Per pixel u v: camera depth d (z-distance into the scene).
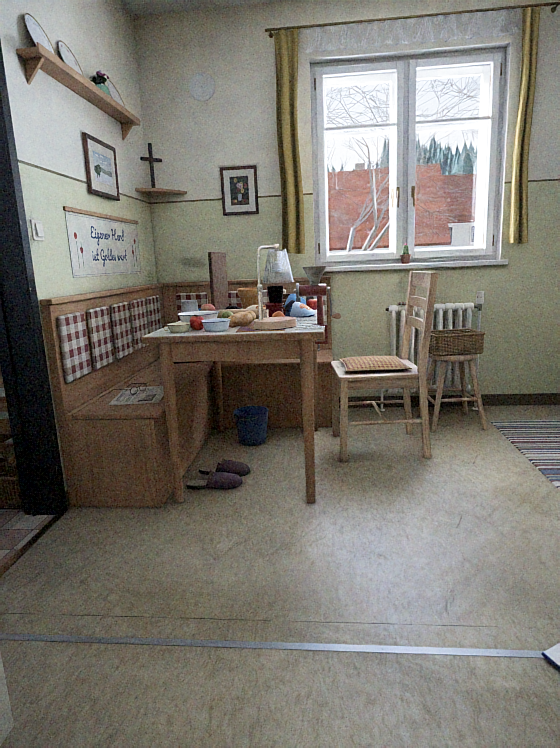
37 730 1.168
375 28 2.981
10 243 1.955
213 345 2.095
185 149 3.322
